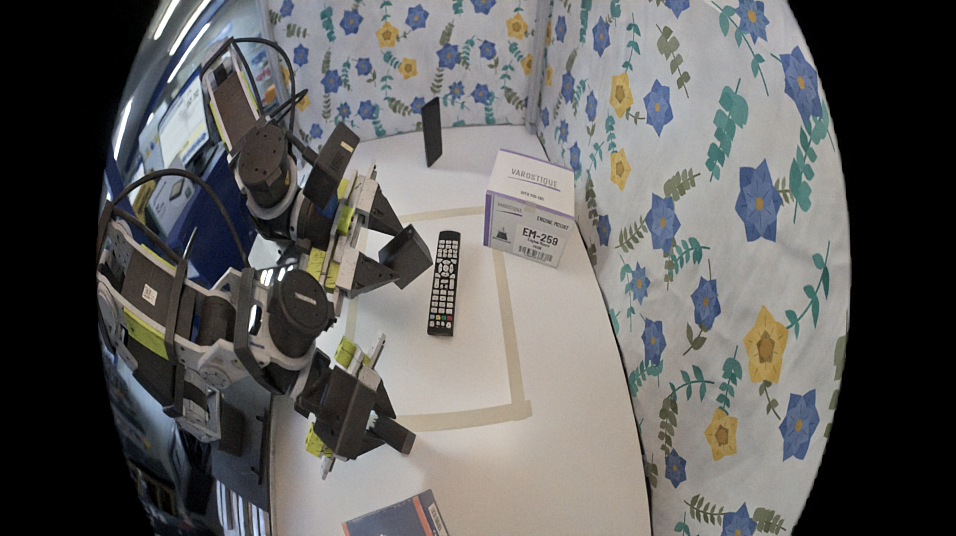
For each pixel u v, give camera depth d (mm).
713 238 201
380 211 315
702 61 150
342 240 272
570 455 346
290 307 179
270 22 377
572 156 587
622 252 417
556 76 593
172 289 94
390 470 333
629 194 375
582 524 283
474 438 366
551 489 320
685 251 255
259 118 221
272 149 174
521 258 541
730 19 74
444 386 408
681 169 245
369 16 507
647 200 329
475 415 384
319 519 268
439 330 444
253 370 161
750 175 124
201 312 136
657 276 321
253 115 221
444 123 805
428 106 581
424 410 386
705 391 204
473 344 446
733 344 162
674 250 278
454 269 501
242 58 178
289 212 245
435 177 675
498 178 478
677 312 278
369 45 571
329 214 259
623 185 393
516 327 463
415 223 589
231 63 185
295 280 198
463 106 774
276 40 435
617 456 335
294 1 375
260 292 193
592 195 506
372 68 626
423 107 567
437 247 526
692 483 194
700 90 172
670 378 282
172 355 83
